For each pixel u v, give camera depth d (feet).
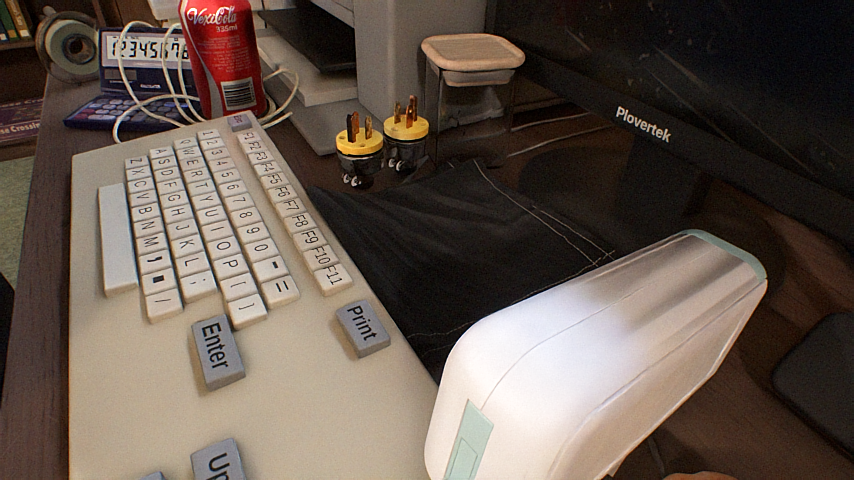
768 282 1.012
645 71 0.996
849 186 0.738
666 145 1.005
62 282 0.982
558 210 1.188
